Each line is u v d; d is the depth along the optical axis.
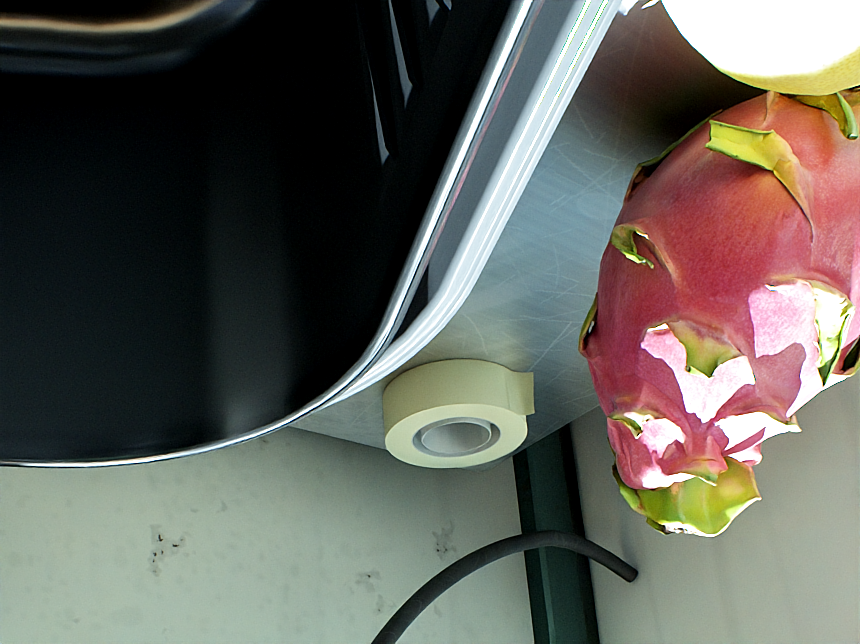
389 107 0.183
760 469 0.433
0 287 0.192
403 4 0.177
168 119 0.210
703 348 0.245
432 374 0.386
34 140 0.205
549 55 0.116
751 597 0.427
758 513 0.431
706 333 0.244
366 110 0.160
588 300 0.356
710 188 0.243
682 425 0.257
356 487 0.456
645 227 0.251
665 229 0.249
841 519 0.397
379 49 0.189
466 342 0.376
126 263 0.198
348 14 0.173
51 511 0.367
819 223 0.237
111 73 0.214
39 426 0.184
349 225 0.167
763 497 0.430
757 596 0.424
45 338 0.191
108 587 0.370
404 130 0.137
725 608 0.437
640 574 0.479
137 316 0.194
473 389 0.382
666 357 0.251
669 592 0.463
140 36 0.212
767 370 0.248
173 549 0.392
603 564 0.473
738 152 0.235
